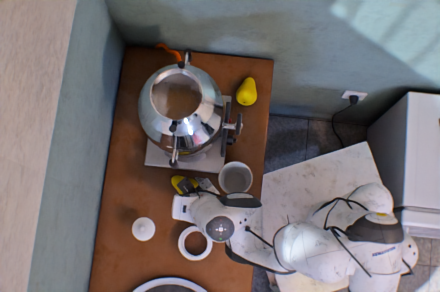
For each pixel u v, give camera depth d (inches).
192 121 52.43
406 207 70.89
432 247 92.76
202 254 63.51
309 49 66.03
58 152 49.31
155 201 66.72
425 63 65.66
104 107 64.19
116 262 65.31
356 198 56.55
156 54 70.48
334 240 44.86
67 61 49.02
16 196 40.55
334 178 71.89
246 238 54.67
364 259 43.51
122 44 69.69
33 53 40.87
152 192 66.94
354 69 70.92
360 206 55.99
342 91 80.71
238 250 54.98
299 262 45.57
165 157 66.50
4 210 38.57
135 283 64.79
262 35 63.51
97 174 64.25
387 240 42.76
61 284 54.10
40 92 43.26
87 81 56.05
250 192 66.78
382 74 71.43
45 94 44.43
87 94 56.58
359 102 85.13
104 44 61.00
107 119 66.27
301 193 71.56
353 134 96.92
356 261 43.58
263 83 69.50
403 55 64.10
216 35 65.14
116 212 66.51
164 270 65.06
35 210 44.88
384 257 42.97
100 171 65.54
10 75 37.21
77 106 53.58
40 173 45.22
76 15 49.99
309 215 70.18
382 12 53.84
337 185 71.70
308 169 72.18
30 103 41.43
